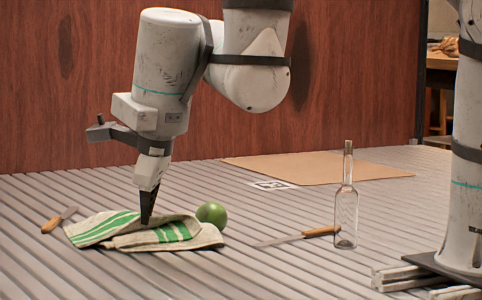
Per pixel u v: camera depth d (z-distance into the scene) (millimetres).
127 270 1428
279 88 1400
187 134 2426
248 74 1369
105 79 2292
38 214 1776
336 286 1339
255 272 1404
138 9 2310
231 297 1284
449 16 7906
